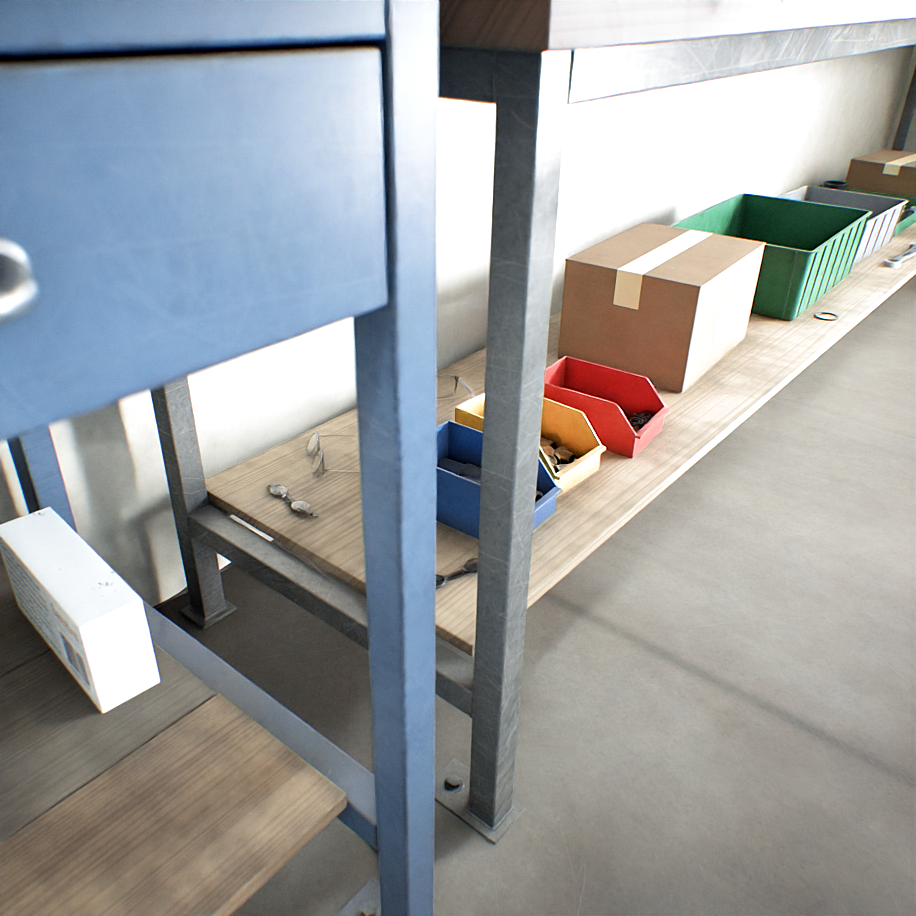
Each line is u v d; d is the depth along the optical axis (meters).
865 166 2.831
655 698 1.130
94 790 0.739
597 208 1.911
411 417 0.508
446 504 1.088
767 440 1.782
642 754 1.047
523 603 0.804
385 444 0.516
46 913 0.644
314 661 1.179
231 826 0.709
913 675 1.179
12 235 0.294
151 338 0.350
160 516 1.223
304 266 0.403
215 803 0.728
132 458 1.152
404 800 0.680
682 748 1.057
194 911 0.645
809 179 3.011
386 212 0.439
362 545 1.062
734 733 1.080
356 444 1.295
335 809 0.732
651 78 0.658
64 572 0.828
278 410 1.337
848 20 0.874
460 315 1.635
